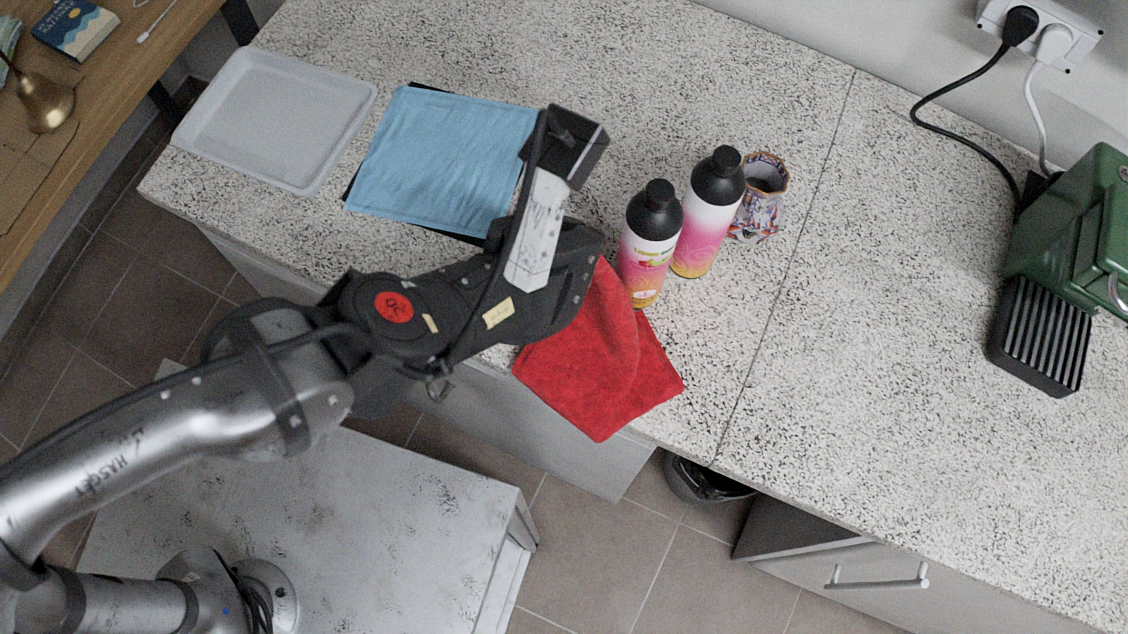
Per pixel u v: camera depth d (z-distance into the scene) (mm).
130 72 1035
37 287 1680
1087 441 728
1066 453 723
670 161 852
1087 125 788
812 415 740
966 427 735
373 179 836
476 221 816
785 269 802
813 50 925
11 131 993
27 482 268
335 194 831
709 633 1479
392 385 411
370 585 710
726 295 789
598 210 826
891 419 739
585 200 830
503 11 940
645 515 1574
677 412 741
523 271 479
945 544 688
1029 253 735
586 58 909
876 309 785
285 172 838
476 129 863
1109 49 680
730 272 799
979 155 870
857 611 1491
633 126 870
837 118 883
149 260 1790
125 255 1796
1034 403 745
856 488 712
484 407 1171
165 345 1703
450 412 1394
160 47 1053
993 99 842
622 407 729
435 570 717
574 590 1512
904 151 867
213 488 742
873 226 825
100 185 1780
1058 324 739
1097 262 569
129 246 1806
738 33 932
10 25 1044
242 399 333
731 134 868
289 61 872
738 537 1556
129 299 1748
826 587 1066
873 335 774
